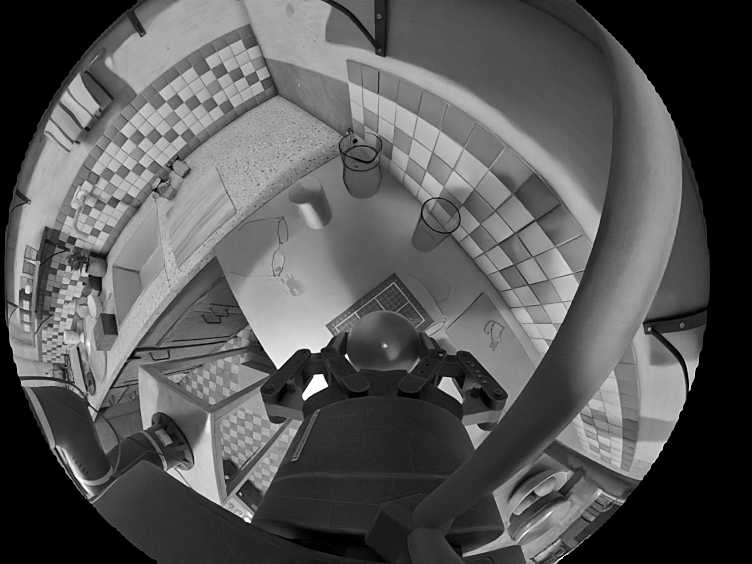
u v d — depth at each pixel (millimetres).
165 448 245
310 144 498
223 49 301
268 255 425
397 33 142
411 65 179
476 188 259
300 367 119
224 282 636
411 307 377
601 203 102
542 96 91
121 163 347
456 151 242
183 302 558
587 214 125
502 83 115
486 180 232
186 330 678
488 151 195
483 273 384
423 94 203
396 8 103
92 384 358
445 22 92
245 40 315
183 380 1177
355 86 287
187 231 462
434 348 137
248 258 428
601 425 151
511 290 325
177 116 401
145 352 526
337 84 326
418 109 235
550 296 235
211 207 472
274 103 583
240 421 1092
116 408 651
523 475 246
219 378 1175
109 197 380
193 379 1178
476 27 77
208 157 539
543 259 217
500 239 281
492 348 343
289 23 214
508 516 166
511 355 335
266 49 363
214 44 265
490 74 117
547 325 267
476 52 105
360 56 218
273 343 381
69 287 344
